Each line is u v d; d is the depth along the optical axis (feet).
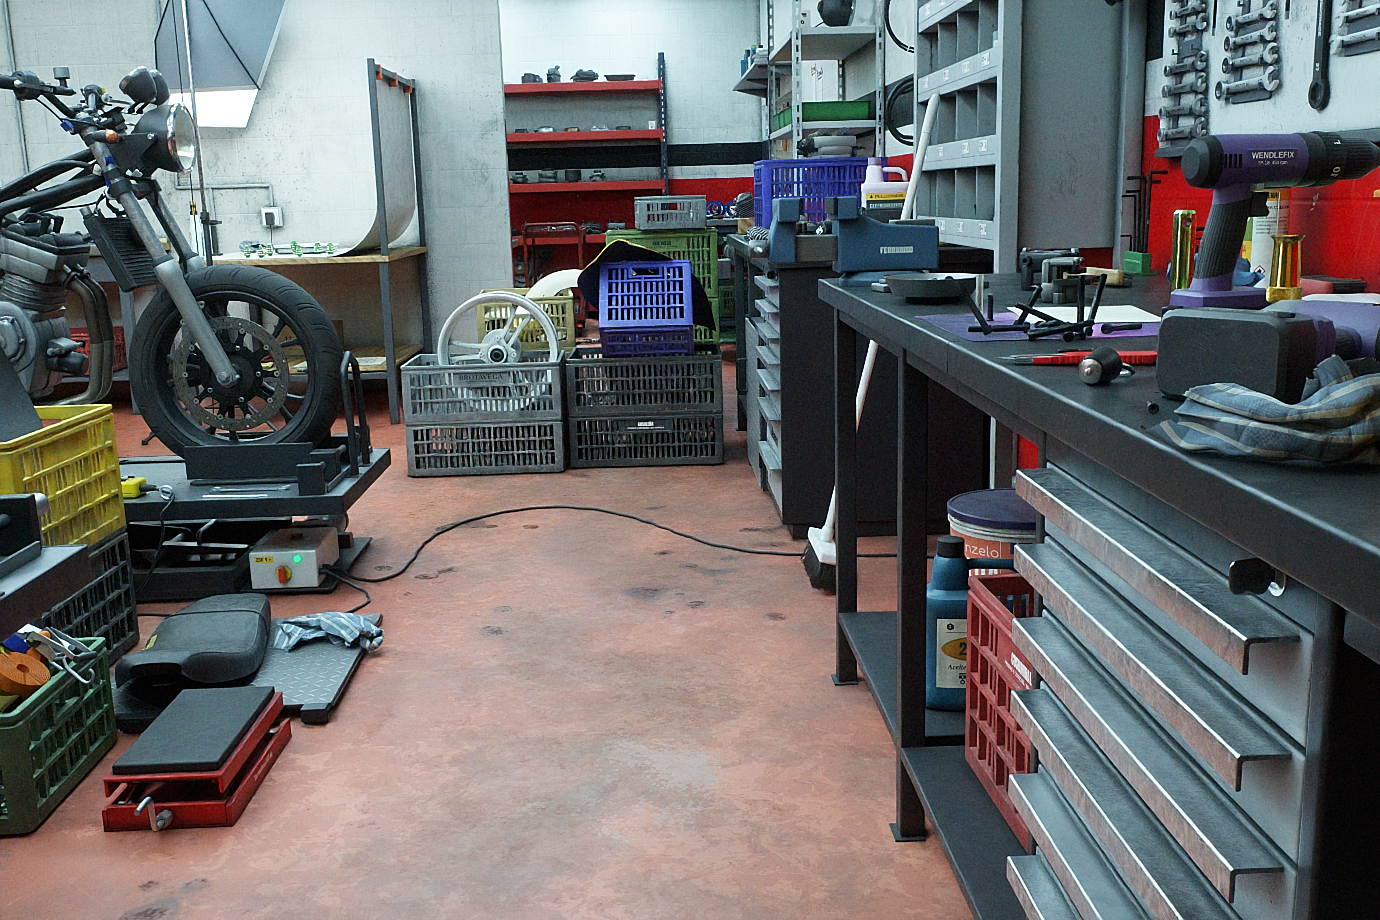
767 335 12.888
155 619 11.060
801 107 18.444
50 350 11.629
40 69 22.714
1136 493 3.413
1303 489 2.488
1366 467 2.660
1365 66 6.070
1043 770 4.348
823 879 6.580
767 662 9.635
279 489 11.502
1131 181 9.033
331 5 22.655
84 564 5.980
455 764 8.046
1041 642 4.009
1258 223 6.687
